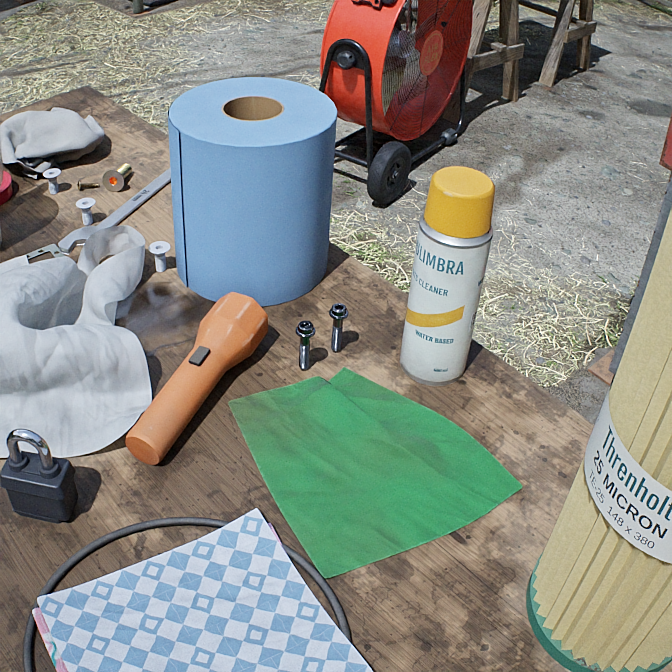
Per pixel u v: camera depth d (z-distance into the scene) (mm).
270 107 827
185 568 610
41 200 1009
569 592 533
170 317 841
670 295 393
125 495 664
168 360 792
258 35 3870
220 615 580
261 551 623
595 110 3436
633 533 451
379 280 909
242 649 559
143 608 578
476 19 2975
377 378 789
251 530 634
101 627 562
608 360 2112
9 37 3896
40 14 4193
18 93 3292
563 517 553
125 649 550
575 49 4070
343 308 779
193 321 838
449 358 763
